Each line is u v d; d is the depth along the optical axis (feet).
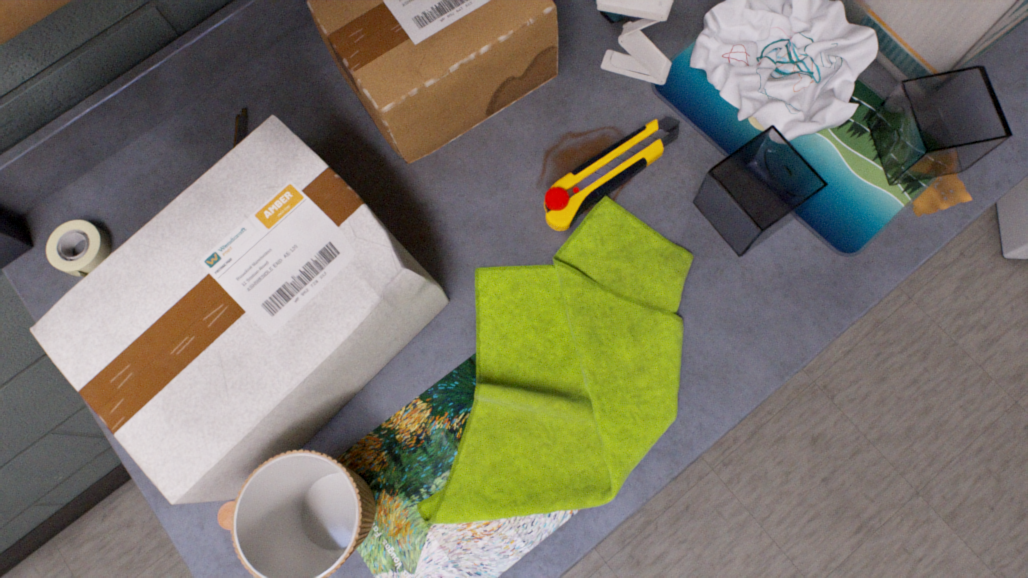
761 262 2.280
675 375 2.145
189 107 2.520
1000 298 5.187
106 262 1.882
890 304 5.208
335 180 1.919
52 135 2.256
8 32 1.133
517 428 2.161
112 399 1.782
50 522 4.779
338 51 2.107
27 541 4.776
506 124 2.450
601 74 2.487
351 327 1.808
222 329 1.817
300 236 1.878
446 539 2.092
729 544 4.814
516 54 2.205
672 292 2.216
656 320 2.193
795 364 2.188
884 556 4.755
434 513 2.058
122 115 2.373
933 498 4.839
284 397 1.769
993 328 5.130
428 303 2.113
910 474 4.887
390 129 2.148
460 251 2.333
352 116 2.483
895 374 5.072
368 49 2.099
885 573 4.727
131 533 4.998
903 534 4.786
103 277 1.871
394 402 2.208
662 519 4.874
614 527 2.084
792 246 2.290
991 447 4.913
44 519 4.712
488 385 2.106
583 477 2.105
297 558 1.937
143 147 2.484
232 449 1.745
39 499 4.435
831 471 4.913
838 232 2.292
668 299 2.212
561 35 2.536
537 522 2.094
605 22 2.542
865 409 5.015
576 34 2.534
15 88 2.172
